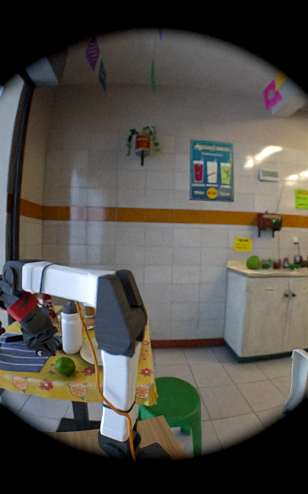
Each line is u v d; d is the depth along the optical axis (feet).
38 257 6.162
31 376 1.718
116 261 6.579
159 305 6.684
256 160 6.804
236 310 5.973
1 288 1.187
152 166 6.593
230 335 6.268
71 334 2.175
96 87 6.454
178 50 4.967
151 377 1.859
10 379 1.646
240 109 6.763
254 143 6.811
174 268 6.692
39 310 1.397
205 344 6.801
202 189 6.690
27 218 5.448
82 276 1.061
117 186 6.538
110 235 6.553
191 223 6.700
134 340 0.975
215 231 6.752
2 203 4.441
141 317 1.103
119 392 1.011
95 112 6.473
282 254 6.911
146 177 6.587
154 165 6.596
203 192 6.694
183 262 6.706
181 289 6.718
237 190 6.772
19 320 1.220
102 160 6.495
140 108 6.558
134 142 6.544
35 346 1.374
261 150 6.803
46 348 1.460
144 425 1.566
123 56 5.247
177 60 5.388
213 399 4.235
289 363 5.417
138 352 1.096
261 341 5.511
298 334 5.585
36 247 6.023
